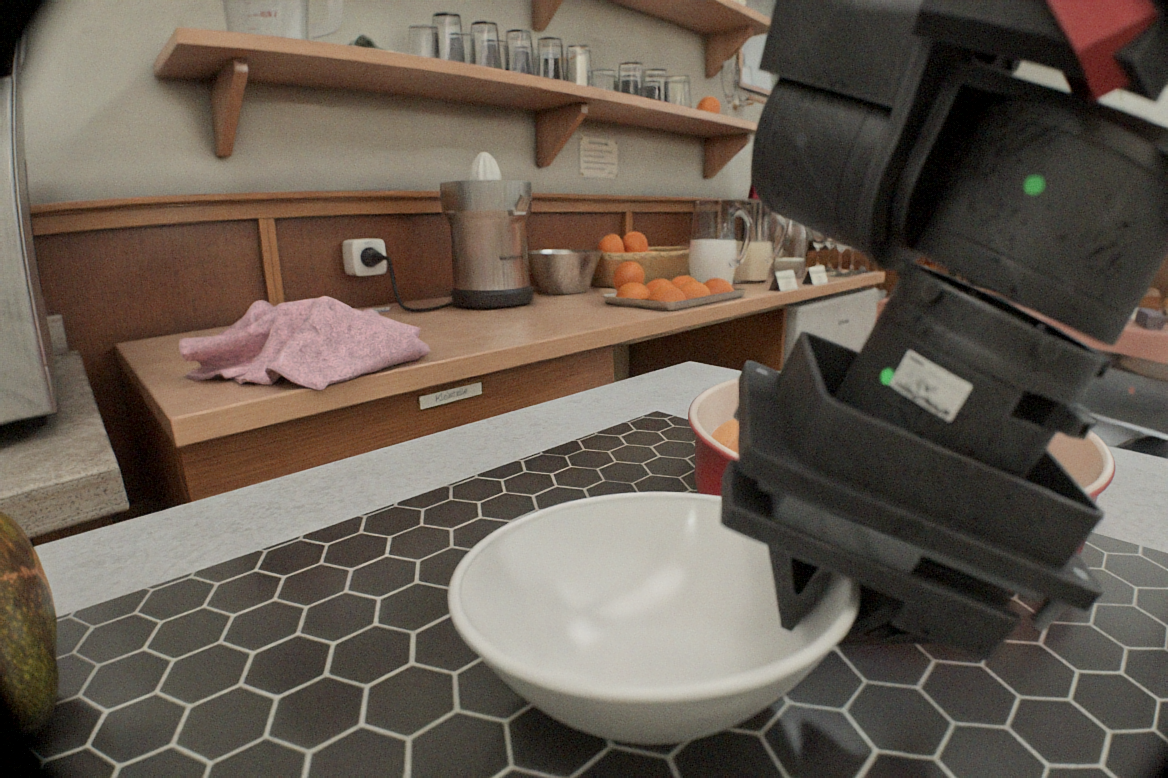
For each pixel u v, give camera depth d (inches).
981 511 5.60
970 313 5.28
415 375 26.99
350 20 42.01
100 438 17.91
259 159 39.58
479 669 8.73
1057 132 4.61
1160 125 4.15
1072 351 5.00
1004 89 5.11
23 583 6.94
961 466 5.48
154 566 11.36
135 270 35.09
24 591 6.88
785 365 7.65
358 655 8.97
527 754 7.23
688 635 9.02
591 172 62.62
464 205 41.26
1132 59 3.55
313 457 24.94
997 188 5.06
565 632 8.93
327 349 24.62
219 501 14.32
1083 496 5.80
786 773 6.84
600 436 18.21
